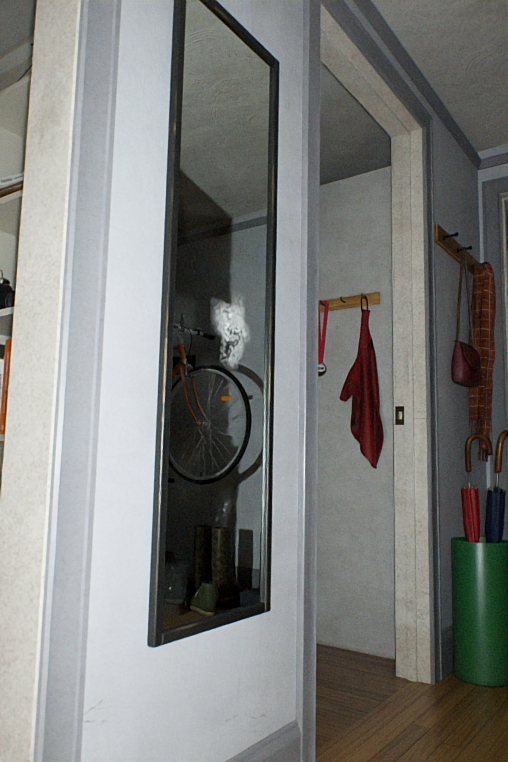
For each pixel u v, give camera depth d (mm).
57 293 974
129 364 1083
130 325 1091
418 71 2343
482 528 2742
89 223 1013
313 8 1699
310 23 1669
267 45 1518
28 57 2255
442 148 2600
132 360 1090
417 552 2212
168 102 1208
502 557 2182
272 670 1378
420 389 2277
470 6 2091
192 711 1161
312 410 1566
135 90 1136
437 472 2269
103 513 1017
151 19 1182
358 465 2579
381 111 2267
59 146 1018
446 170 2627
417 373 2291
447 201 2613
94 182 1027
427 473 2228
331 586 2585
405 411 2288
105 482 1024
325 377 2721
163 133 1191
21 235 1052
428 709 1908
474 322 2730
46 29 1083
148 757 1065
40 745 883
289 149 1574
